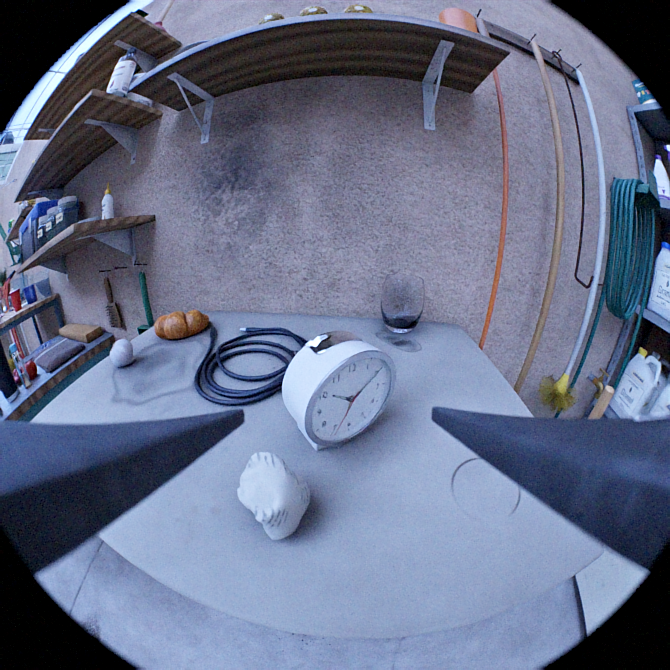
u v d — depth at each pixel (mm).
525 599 50
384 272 500
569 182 333
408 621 64
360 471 188
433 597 78
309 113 361
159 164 406
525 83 230
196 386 271
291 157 409
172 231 487
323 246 488
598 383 489
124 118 254
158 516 114
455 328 499
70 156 242
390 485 173
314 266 507
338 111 357
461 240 452
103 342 594
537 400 610
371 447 214
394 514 147
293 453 204
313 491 167
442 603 72
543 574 62
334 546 123
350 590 90
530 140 314
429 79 280
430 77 272
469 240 450
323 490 169
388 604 78
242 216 469
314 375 175
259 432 224
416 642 236
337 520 143
